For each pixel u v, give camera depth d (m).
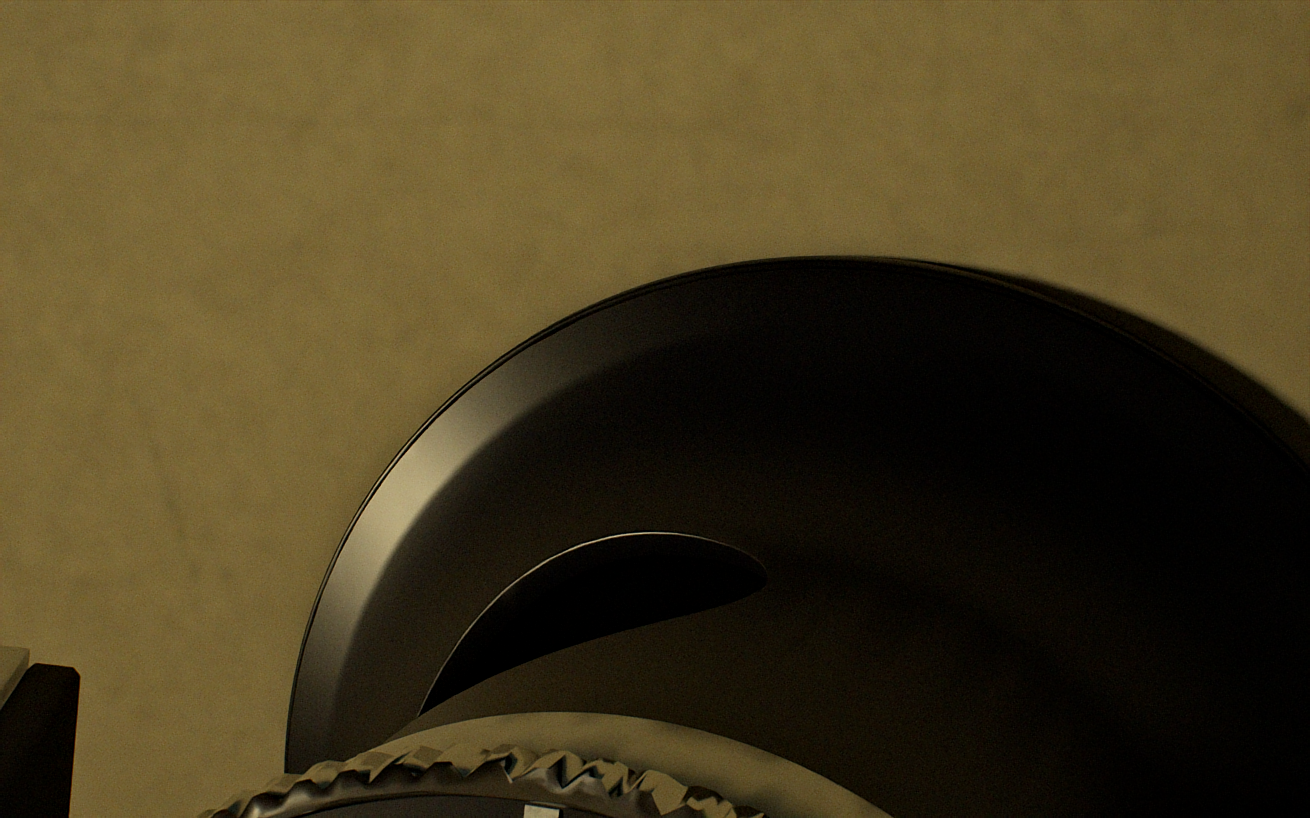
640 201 0.147
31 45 0.154
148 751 0.161
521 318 0.150
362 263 0.152
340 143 0.151
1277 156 0.139
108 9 0.152
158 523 0.158
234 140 0.152
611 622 0.153
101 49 0.153
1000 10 0.141
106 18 0.152
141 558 0.159
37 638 0.161
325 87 0.150
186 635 0.159
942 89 0.142
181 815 0.161
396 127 0.150
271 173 0.152
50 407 0.158
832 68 0.143
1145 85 0.140
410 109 0.149
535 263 0.149
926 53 0.142
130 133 0.153
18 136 0.155
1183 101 0.140
